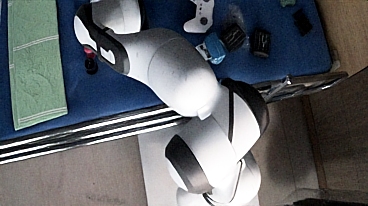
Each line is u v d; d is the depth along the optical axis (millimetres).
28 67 1142
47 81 1141
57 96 1134
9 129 1106
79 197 1779
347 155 1583
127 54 607
